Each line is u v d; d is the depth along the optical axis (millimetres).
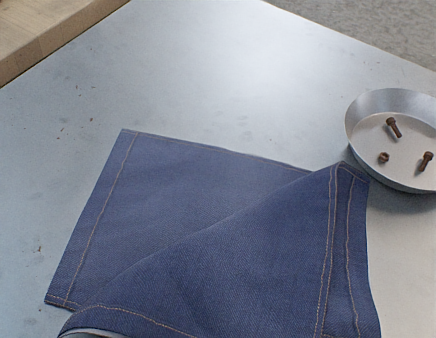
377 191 498
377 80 614
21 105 539
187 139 525
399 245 458
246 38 651
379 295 423
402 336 401
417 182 496
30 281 407
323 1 2305
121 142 510
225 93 577
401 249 455
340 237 452
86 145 509
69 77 575
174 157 503
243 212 446
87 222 442
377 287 428
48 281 409
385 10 2294
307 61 628
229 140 528
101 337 382
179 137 526
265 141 531
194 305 382
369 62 637
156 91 570
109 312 359
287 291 395
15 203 456
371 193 495
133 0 689
